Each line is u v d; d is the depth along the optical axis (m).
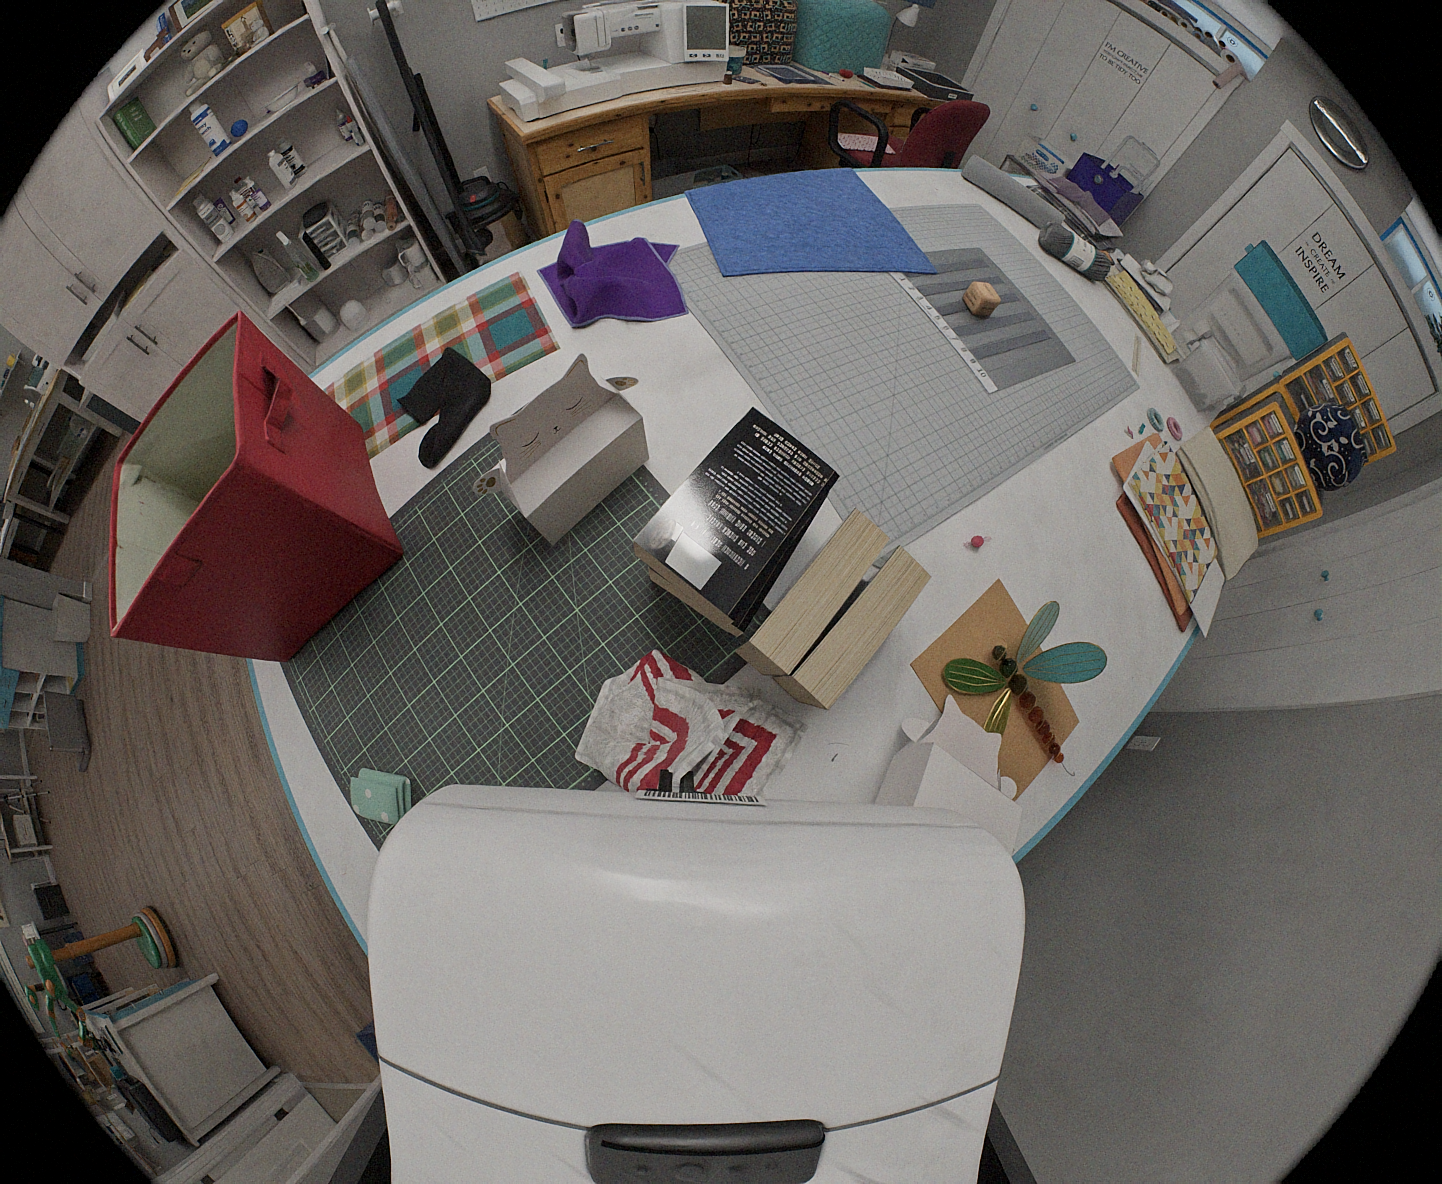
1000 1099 0.378
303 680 0.450
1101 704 0.514
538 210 1.375
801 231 0.633
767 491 0.384
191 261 0.566
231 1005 0.834
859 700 0.497
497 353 0.555
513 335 0.563
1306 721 0.467
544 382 0.550
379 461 0.516
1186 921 0.431
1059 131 1.101
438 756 0.451
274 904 1.054
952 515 0.548
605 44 0.762
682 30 0.771
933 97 1.151
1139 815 0.790
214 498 0.213
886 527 0.535
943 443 0.566
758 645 0.390
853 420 0.561
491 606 0.488
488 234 1.351
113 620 0.179
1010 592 0.534
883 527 0.534
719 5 0.680
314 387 0.397
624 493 0.522
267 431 0.265
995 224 0.714
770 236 0.624
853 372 0.577
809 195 0.666
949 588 0.529
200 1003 0.655
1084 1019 0.426
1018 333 0.630
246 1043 0.740
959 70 1.224
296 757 0.431
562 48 0.905
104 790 0.929
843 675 0.394
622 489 0.523
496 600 0.490
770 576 0.422
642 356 0.565
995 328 0.626
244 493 0.238
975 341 0.612
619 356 0.563
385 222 1.125
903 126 1.373
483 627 0.483
